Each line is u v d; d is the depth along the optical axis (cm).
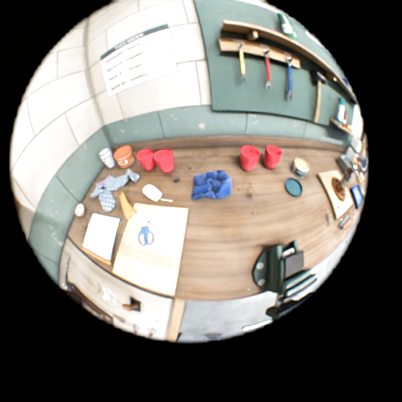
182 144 64.6
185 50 34.0
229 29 20.0
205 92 47.3
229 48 27.7
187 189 44.6
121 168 60.9
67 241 23.5
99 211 39.3
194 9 15.1
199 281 19.3
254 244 24.6
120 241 29.5
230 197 39.0
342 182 16.9
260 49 23.9
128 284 17.4
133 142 70.0
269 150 45.2
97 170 59.5
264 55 25.4
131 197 44.5
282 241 21.9
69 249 20.6
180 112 55.5
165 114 56.9
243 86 40.4
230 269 20.7
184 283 19.2
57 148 29.5
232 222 31.9
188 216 36.0
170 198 42.4
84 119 45.9
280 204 31.7
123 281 18.0
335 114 24.9
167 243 29.0
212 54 32.8
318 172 35.1
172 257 25.4
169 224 33.9
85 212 38.5
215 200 39.2
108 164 60.4
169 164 48.1
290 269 9.2
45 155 21.8
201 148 64.0
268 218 29.5
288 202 31.1
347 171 13.4
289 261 11.0
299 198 30.4
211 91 44.9
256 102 43.9
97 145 59.3
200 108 53.0
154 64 38.9
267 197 35.4
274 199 34.0
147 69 40.6
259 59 29.2
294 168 39.0
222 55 32.4
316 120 33.8
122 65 37.8
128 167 60.6
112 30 19.1
